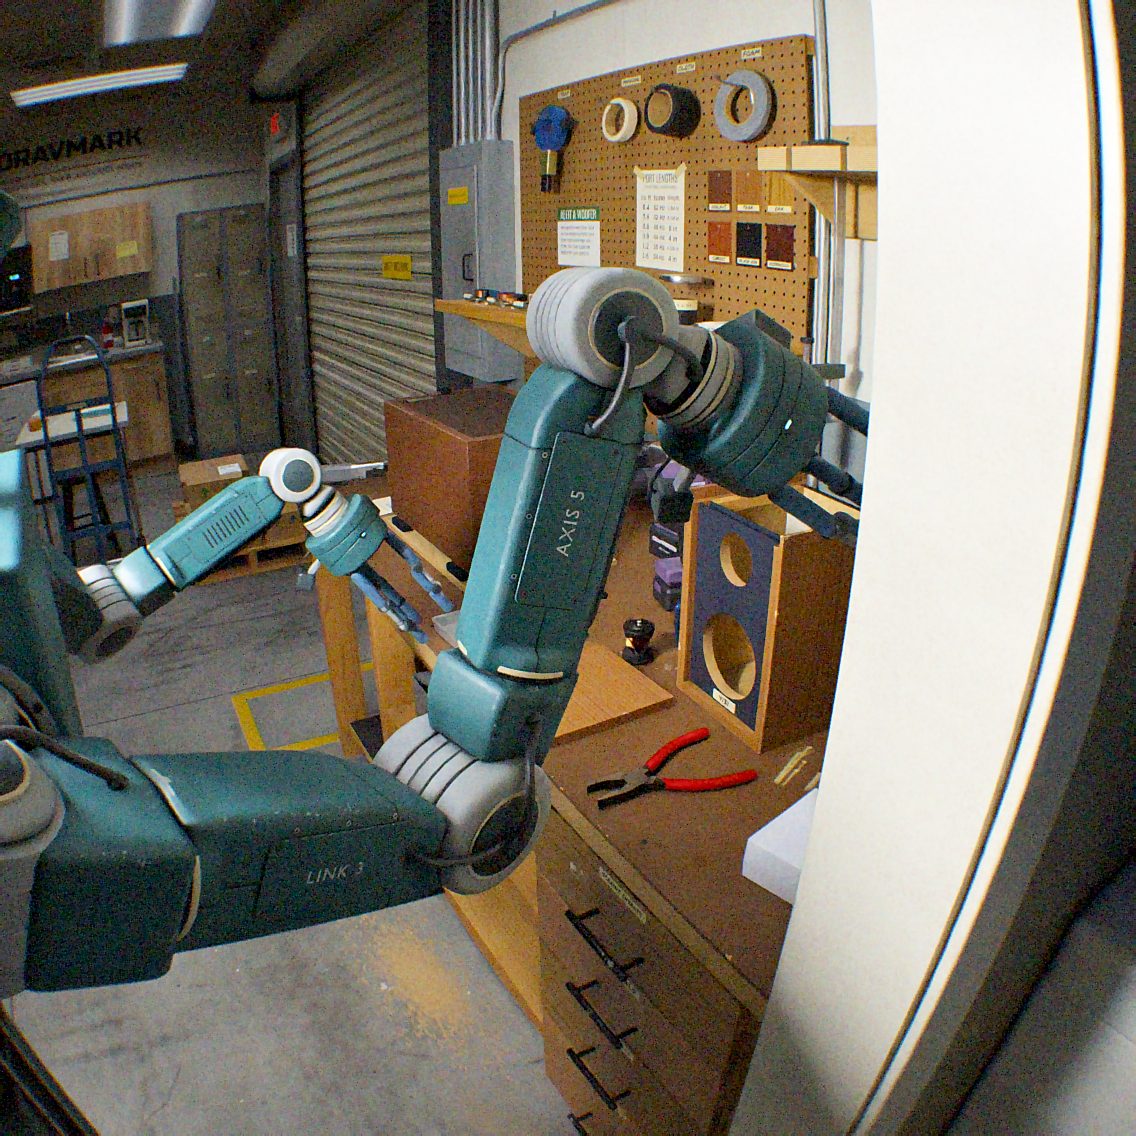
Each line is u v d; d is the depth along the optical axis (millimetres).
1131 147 260
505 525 484
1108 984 561
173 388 5755
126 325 5183
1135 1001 532
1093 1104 563
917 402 396
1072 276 297
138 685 2881
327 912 424
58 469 5015
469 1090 1441
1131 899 602
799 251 1376
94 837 287
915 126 345
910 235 370
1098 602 355
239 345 5525
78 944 280
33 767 295
